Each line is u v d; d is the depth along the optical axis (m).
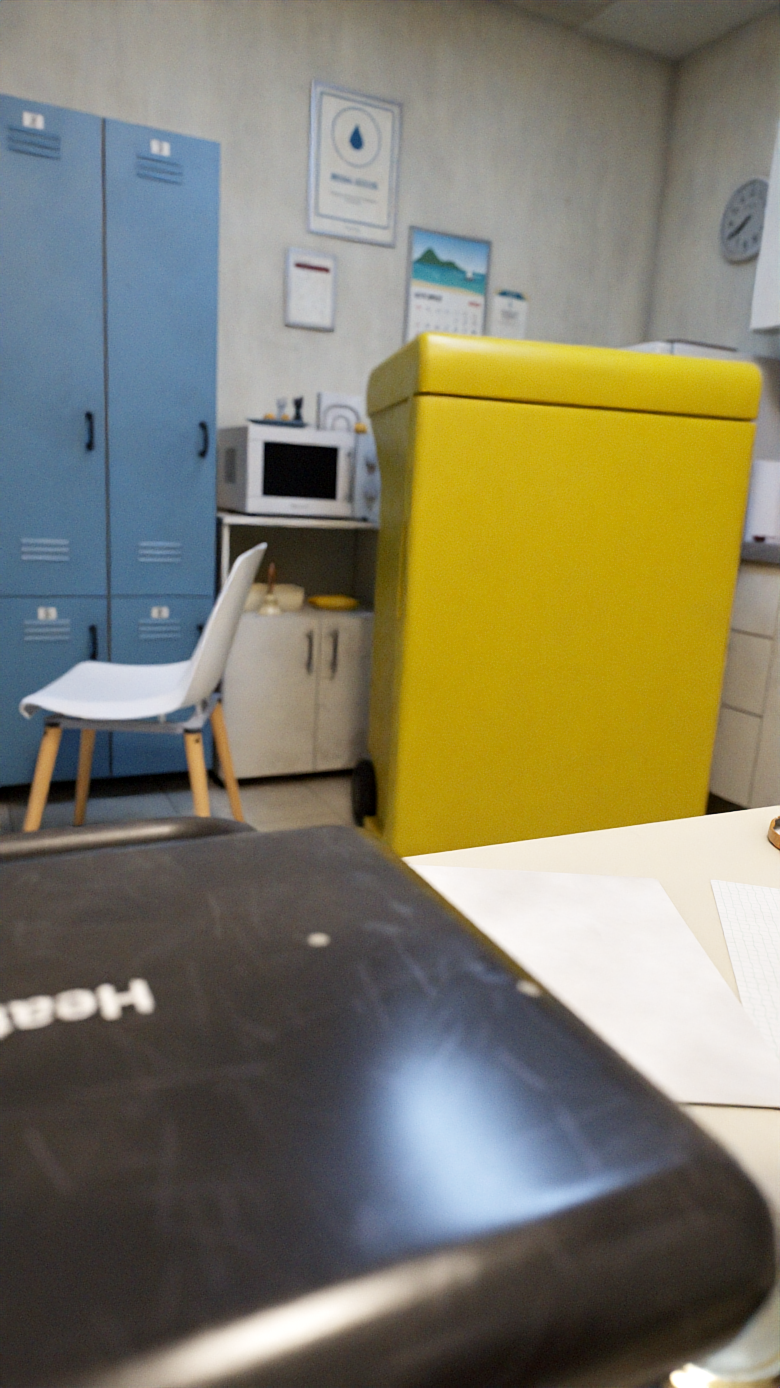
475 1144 0.163
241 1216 0.144
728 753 2.676
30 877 0.257
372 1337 0.128
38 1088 0.170
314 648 2.845
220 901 0.250
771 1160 0.319
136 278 2.399
